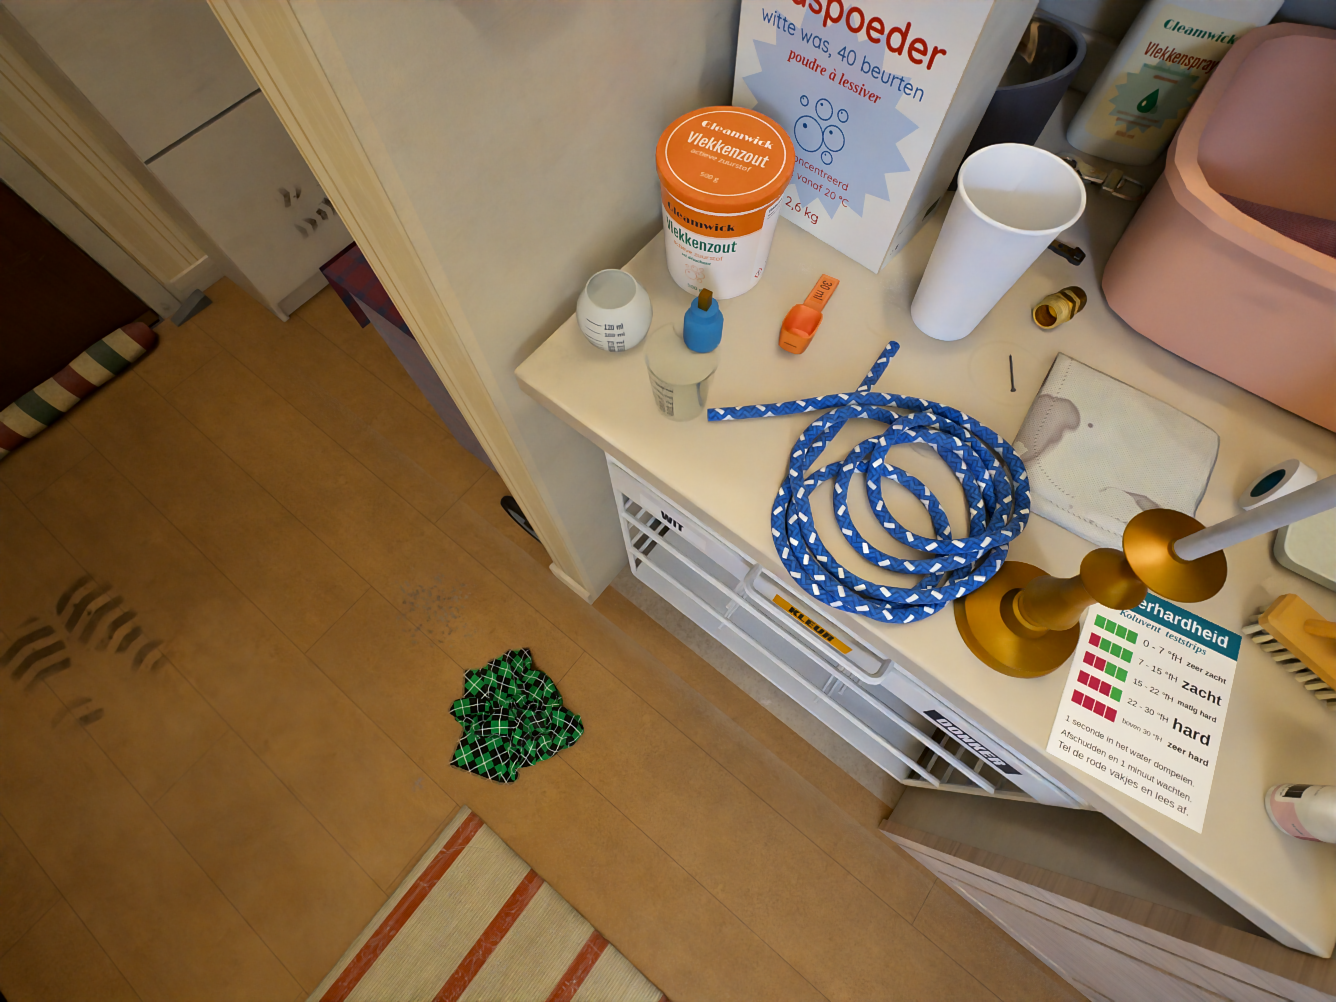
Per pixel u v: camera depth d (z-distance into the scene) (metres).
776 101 0.522
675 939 1.119
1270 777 0.416
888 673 0.672
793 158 0.479
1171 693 0.436
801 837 1.180
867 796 1.207
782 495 0.485
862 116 0.480
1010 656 0.432
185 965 1.107
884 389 0.534
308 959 1.110
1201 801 0.410
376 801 1.208
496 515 1.437
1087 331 0.557
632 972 1.096
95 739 1.254
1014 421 0.522
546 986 1.089
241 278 1.551
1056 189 0.456
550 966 1.100
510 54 0.380
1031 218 0.482
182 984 1.097
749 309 0.568
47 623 1.345
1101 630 0.453
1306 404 0.502
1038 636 0.432
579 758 1.236
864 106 0.473
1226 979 0.476
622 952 1.112
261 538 1.418
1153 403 0.519
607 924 1.128
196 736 1.255
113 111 1.113
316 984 1.096
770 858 1.167
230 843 1.181
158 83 1.140
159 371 1.595
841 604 0.451
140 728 1.261
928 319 0.539
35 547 1.412
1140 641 0.450
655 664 1.306
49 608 1.358
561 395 0.534
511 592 1.367
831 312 0.566
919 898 1.141
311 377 1.586
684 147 0.484
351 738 1.252
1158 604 0.460
